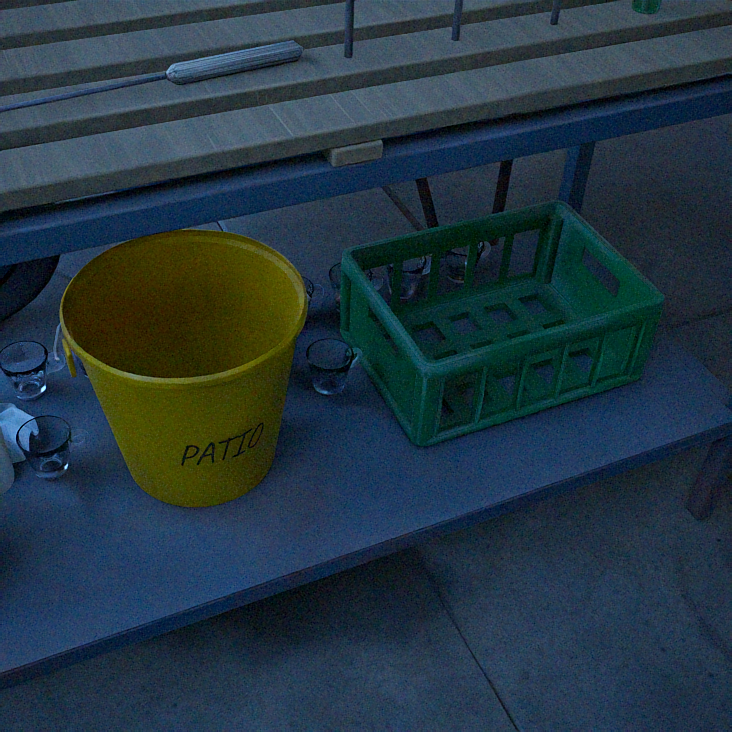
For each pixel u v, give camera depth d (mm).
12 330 1725
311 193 773
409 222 2026
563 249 1445
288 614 1317
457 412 1288
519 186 2148
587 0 976
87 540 1126
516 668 1271
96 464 1212
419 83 806
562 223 1428
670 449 1289
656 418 1312
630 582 1378
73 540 1125
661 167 2234
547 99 815
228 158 722
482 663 1277
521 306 1461
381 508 1178
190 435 1050
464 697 1237
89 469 1206
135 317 1189
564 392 1309
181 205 730
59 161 694
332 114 761
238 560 1114
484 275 1534
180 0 913
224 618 1309
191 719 1201
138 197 725
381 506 1181
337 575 1367
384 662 1270
